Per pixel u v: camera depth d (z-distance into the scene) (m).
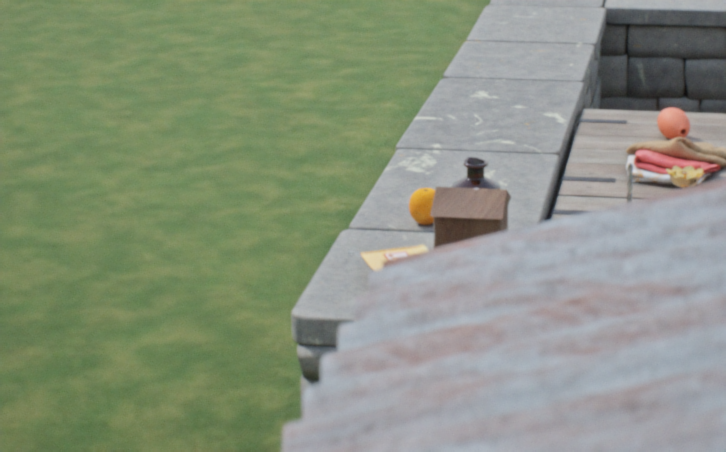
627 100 6.205
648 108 6.199
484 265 1.845
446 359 1.570
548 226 1.907
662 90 6.174
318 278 3.547
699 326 1.498
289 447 1.505
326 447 1.491
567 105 4.839
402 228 3.843
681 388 1.363
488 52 5.460
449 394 1.486
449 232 3.113
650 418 1.353
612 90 6.205
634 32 6.146
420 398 1.497
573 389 1.447
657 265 1.663
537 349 1.539
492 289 1.765
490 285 1.769
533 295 1.689
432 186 4.135
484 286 1.771
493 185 3.582
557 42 5.594
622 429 1.314
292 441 1.508
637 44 6.152
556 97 4.923
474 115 4.744
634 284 1.613
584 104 5.335
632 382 1.432
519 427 1.389
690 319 1.506
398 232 3.817
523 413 1.399
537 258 1.773
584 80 5.183
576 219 1.900
